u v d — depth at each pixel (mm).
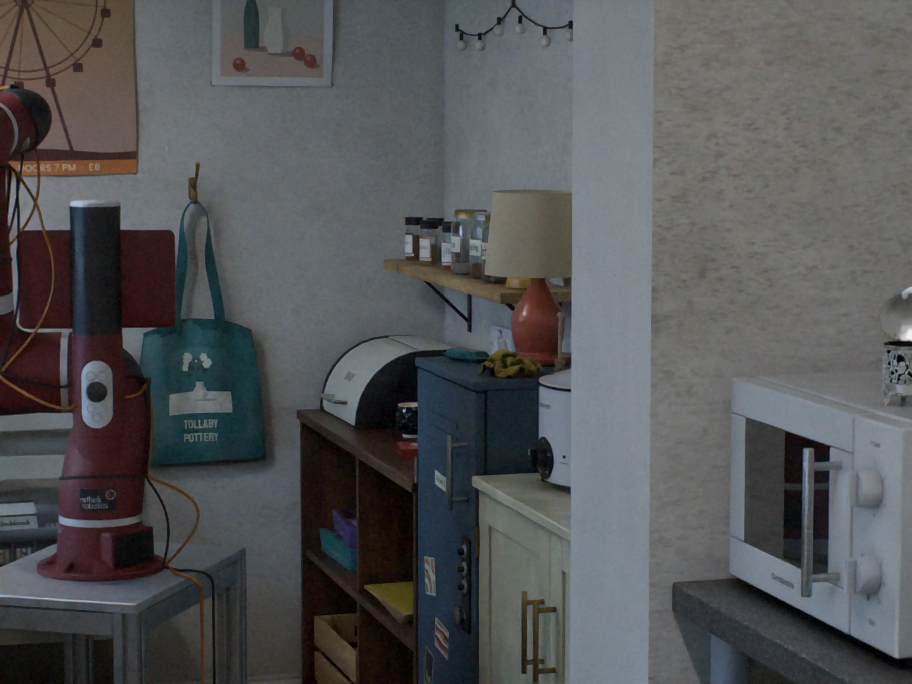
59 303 3753
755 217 2834
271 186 5304
